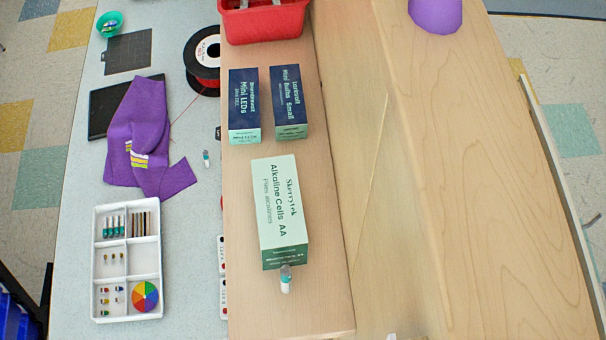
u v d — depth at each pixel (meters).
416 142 0.368
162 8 1.695
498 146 0.369
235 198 0.764
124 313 1.154
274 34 0.912
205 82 1.498
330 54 0.746
